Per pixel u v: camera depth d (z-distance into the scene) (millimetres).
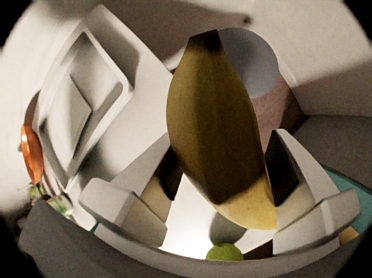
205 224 165
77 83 158
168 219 171
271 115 812
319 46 284
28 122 205
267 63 371
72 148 169
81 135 168
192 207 163
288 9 274
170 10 325
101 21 141
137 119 155
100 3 145
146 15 294
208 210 161
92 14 139
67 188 168
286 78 731
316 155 405
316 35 251
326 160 327
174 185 52
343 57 167
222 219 161
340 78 261
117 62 148
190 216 166
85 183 186
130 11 239
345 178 179
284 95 777
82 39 138
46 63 158
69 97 157
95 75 152
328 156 328
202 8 384
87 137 166
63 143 172
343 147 260
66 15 98
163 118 151
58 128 170
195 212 164
